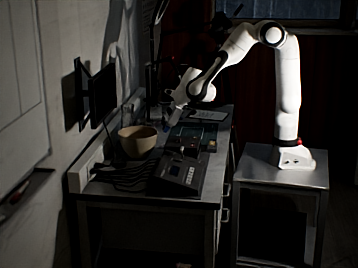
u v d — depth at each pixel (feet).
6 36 4.618
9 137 4.771
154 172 6.417
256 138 13.405
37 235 5.680
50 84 5.845
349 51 12.274
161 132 8.579
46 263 5.983
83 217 6.611
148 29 11.136
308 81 12.675
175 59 13.013
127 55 9.445
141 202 6.323
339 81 12.557
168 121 7.634
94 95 6.257
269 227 8.360
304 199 11.521
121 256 9.401
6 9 4.594
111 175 6.939
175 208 6.367
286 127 7.658
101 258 8.338
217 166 7.212
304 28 12.651
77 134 6.862
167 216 6.636
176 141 7.420
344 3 12.446
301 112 12.975
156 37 12.253
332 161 13.257
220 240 9.905
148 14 11.097
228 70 12.897
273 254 8.048
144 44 10.908
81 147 7.055
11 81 4.757
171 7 12.575
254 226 8.392
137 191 6.417
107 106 6.847
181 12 12.579
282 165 7.833
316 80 12.637
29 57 5.121
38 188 4.901
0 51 4.521
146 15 10.916
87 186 6.617
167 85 13.286
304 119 13.026
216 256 9.386
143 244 6.844
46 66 5.705
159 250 6.837
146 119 8.002
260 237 8.069
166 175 6.421
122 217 6.749
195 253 6.765
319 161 8.086
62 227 6.458
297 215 8.734
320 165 7.935
